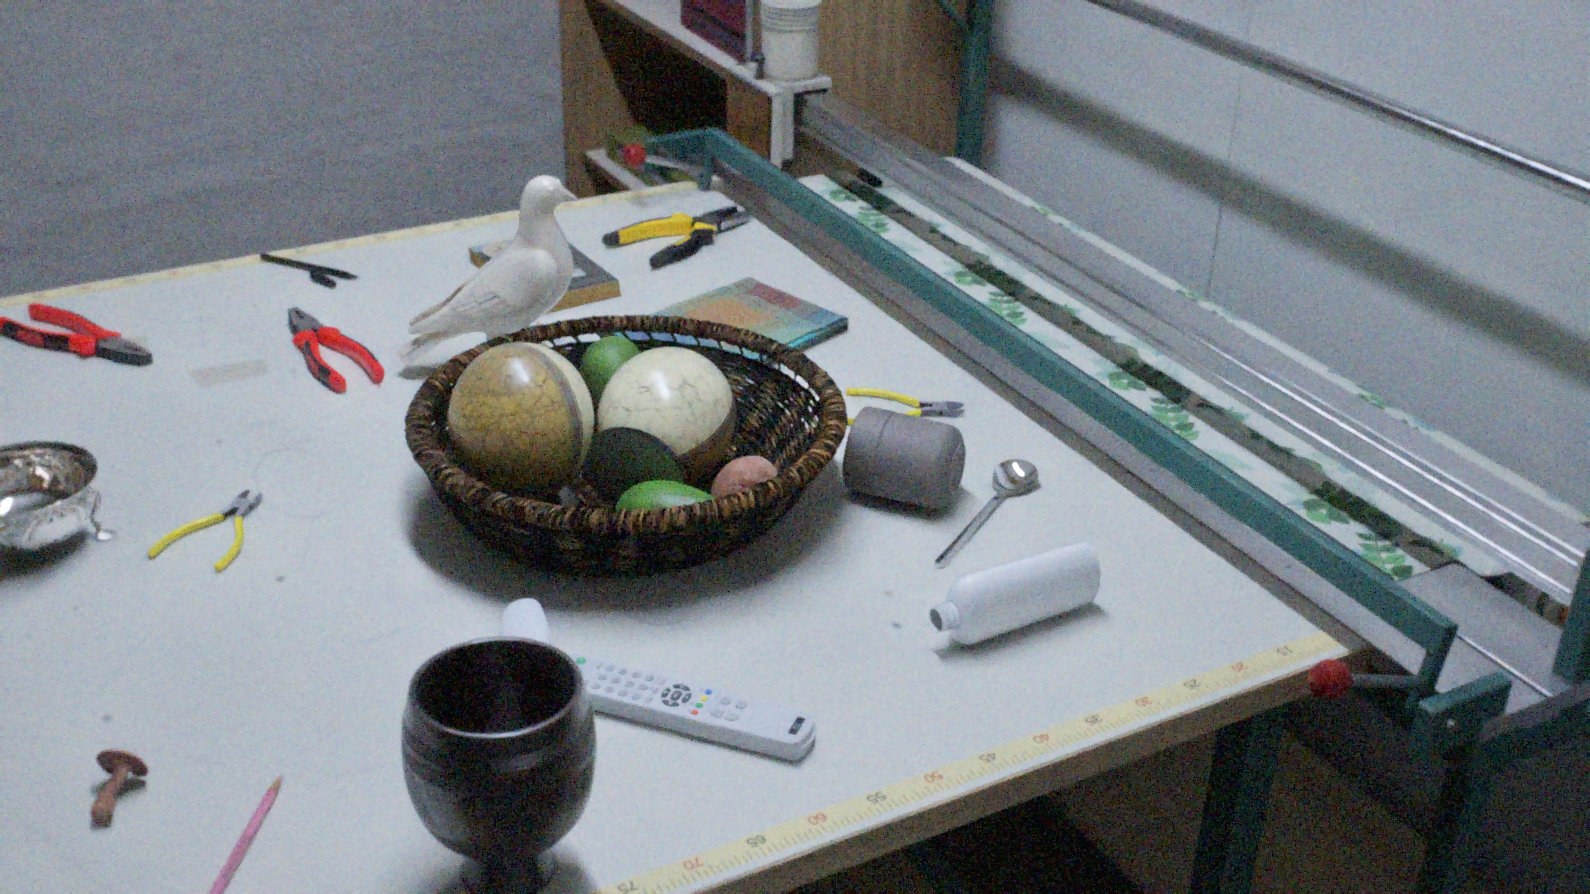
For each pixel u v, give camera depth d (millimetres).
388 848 1238
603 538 1460
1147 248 2420
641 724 1366
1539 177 1653
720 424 1613
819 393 1654
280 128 2982
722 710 1352
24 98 2761
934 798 1300
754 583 1541
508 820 1119
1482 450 1981
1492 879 2112
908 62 2640
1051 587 1469
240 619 1473
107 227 2912
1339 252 2107
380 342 1933
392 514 1624
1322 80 1868
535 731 1104
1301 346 2198
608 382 1636
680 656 1444
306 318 1948
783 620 1493
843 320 1980
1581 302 1823
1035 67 2553
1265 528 1512
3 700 1371
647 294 2062
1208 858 1622
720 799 1293
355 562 1552
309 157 3029
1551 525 1450
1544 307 1865
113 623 1463
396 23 3001
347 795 1285
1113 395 1684
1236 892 1630
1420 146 1964
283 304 2011
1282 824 2150
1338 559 1446
